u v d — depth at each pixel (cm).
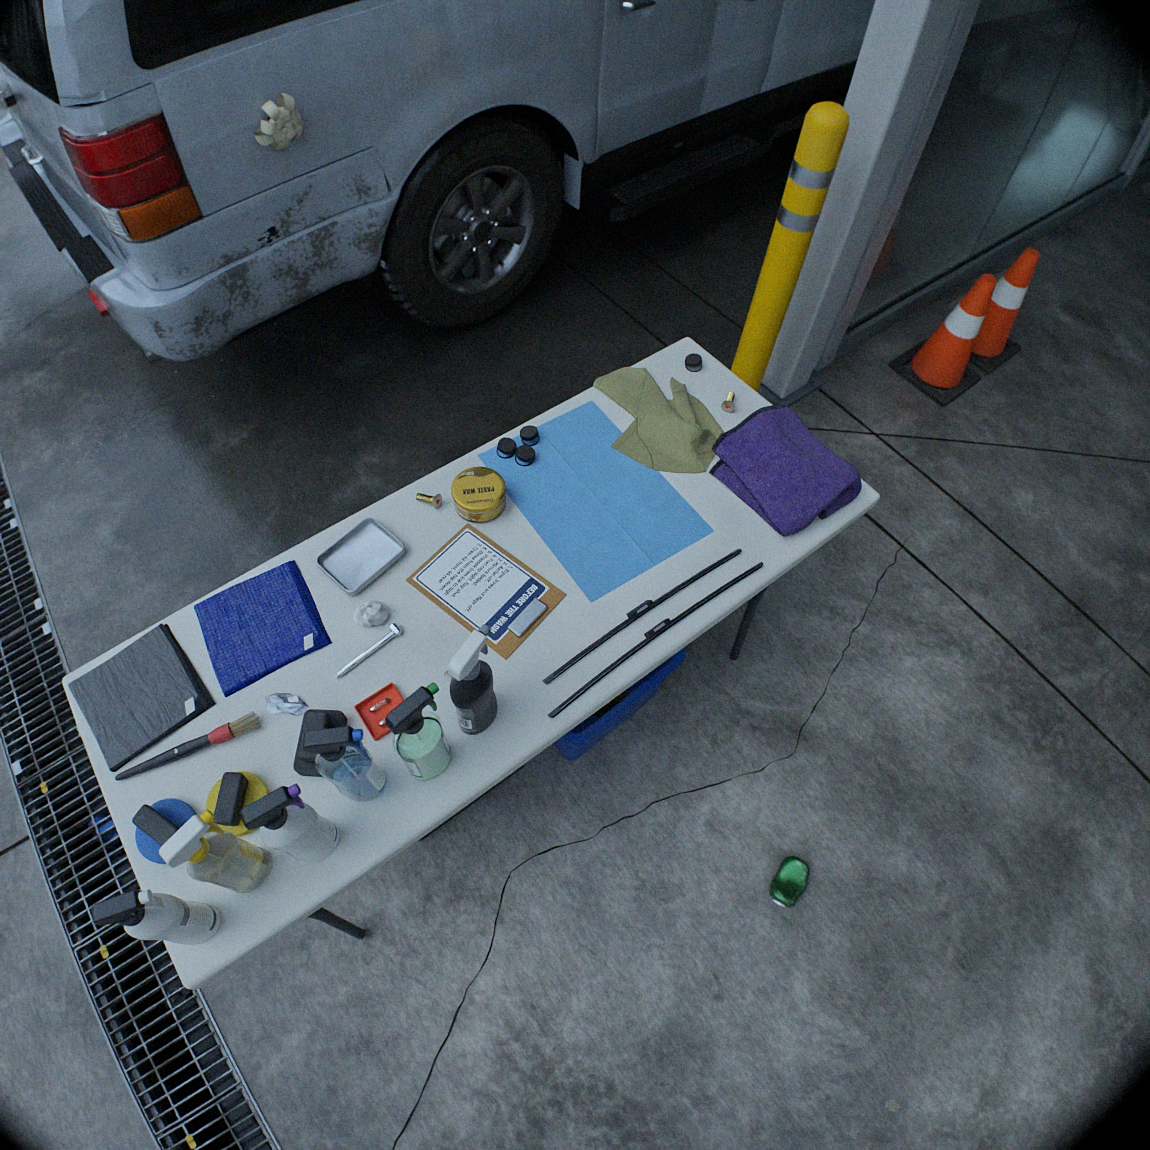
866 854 170.5
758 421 137.2
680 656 169.2
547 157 234.7
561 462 142.2
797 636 203.4
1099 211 343.7
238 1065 143.9
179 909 84.0
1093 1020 146.1
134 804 104.4
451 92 190.4
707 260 300.4
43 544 218.2
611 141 248.0
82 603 206.7
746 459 135.6
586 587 126.5
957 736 187.0
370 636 120.8
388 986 154.2
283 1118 138.5
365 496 229.1
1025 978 153.1
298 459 237.3
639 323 276.8
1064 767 181.6
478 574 127.2
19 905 159.5
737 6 237.6
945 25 147.7
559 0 192.0
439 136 197.5
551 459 142.6
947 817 175.1
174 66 142.3
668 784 180.1
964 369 254.8
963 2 150.6
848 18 284.1
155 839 96.7
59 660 218.0
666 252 303.0
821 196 174.5
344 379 258.2
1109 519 228.3
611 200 261.5
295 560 128.9
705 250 304.5
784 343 236.7
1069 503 231.7
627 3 206.0
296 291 203.7
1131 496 234.2
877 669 197.9
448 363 263.3
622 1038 148.9
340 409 250.0
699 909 163.9
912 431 248.0
